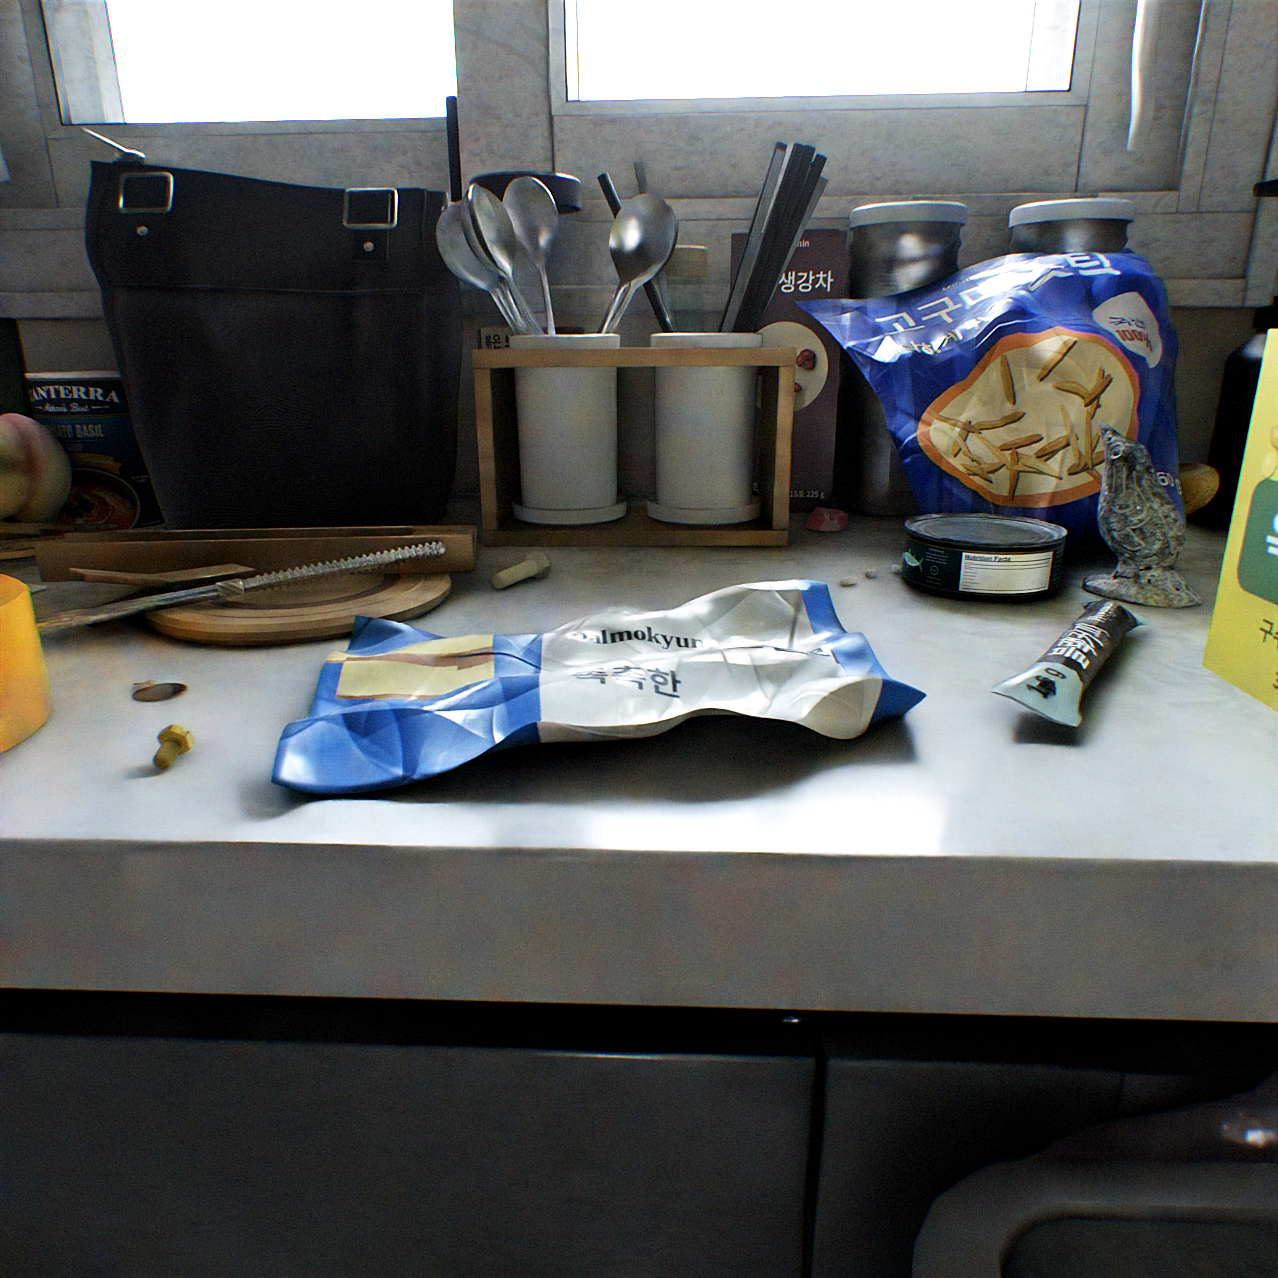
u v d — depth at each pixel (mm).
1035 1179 256
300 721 307
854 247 689
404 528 532
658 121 748
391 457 607
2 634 310
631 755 308
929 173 750
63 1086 309
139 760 307
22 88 807
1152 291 596
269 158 814
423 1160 311
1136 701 350
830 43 825
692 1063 293
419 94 897
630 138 753
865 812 270
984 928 250
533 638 386
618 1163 308
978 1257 236
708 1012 338
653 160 757
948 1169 301
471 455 821
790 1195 308
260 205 600
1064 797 277
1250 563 356
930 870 245
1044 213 656
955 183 751
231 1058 302
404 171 812
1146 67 682
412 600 460
